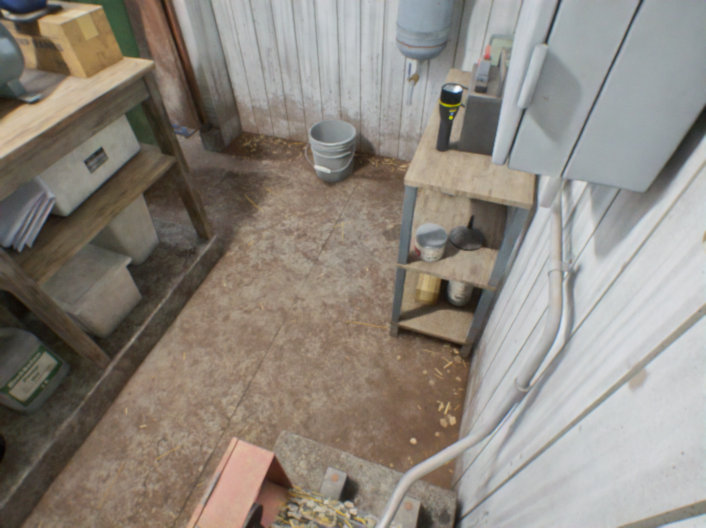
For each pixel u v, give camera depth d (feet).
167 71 6.935
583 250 1.856
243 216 6.863
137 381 4.868
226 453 2.261
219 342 5.219
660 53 0.960
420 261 4.153
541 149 1.233
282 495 2.969
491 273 3.817
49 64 3.869
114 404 4.678
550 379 1.840
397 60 6.558
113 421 4.544
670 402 0.944
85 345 4.167
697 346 0.898
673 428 0.909
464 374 4.874
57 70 3.889
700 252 0.968
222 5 6.849
